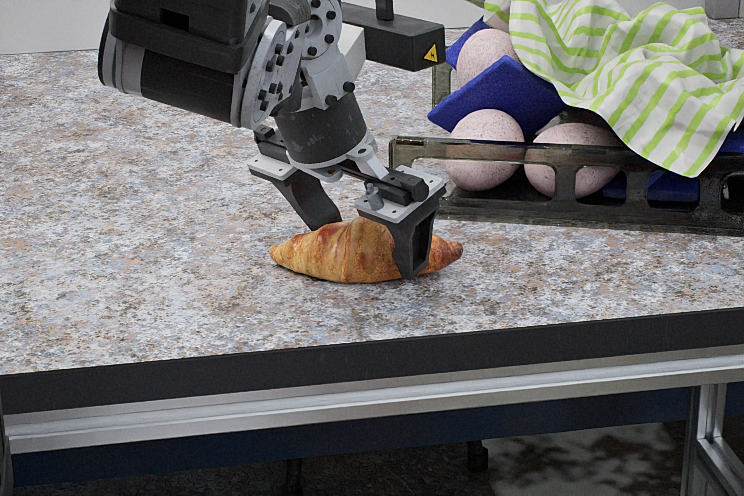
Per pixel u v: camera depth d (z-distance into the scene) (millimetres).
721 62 1242
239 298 1064
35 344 1004
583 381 1059
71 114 1427
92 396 984
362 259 1069
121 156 1324
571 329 1028
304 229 1174
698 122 1130
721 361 1081
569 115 1332
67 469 1998
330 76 988
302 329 1020
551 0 1688
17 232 1174
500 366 1030
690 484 1930
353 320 1032
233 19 708
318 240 1084
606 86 1168
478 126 1198
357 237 1072
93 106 1448
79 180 1273
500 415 2083
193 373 991
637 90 1143
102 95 1478
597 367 1056
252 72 755
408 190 995
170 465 2023
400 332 1015
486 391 1048
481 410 2074
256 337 1010
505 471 2239
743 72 1262
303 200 1116
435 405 1044
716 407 1885
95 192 1248
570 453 2281
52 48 1610
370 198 1001
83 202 1229
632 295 1063
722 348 1068
